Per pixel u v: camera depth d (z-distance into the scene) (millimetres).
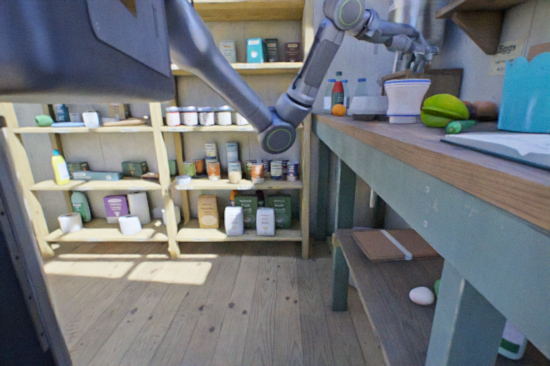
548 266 183
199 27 509
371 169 561
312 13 1366
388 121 861
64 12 131
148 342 1160
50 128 1569
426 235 342
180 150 1863
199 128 1539
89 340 1173
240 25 1678
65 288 1512
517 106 490
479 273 249
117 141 1901
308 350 1113
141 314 1317
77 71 141
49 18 120
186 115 1566
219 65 571
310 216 2035
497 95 934
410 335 613
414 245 966
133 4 240
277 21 1668
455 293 358
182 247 1938
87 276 1617
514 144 272
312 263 1724
